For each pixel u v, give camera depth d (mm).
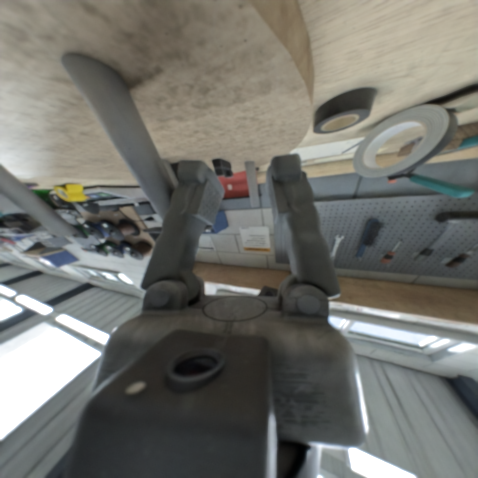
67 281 3715
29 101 59
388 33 79
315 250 56
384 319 1004
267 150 164
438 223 524
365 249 679
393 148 380
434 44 88
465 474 874
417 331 905
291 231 61
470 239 528
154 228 244
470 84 132
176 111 75
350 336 1408
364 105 129
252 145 142
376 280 785
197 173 63
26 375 1832
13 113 65
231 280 915
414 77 116
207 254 1124
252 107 78
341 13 67
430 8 69
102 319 2364
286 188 63
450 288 681
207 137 112
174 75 53
